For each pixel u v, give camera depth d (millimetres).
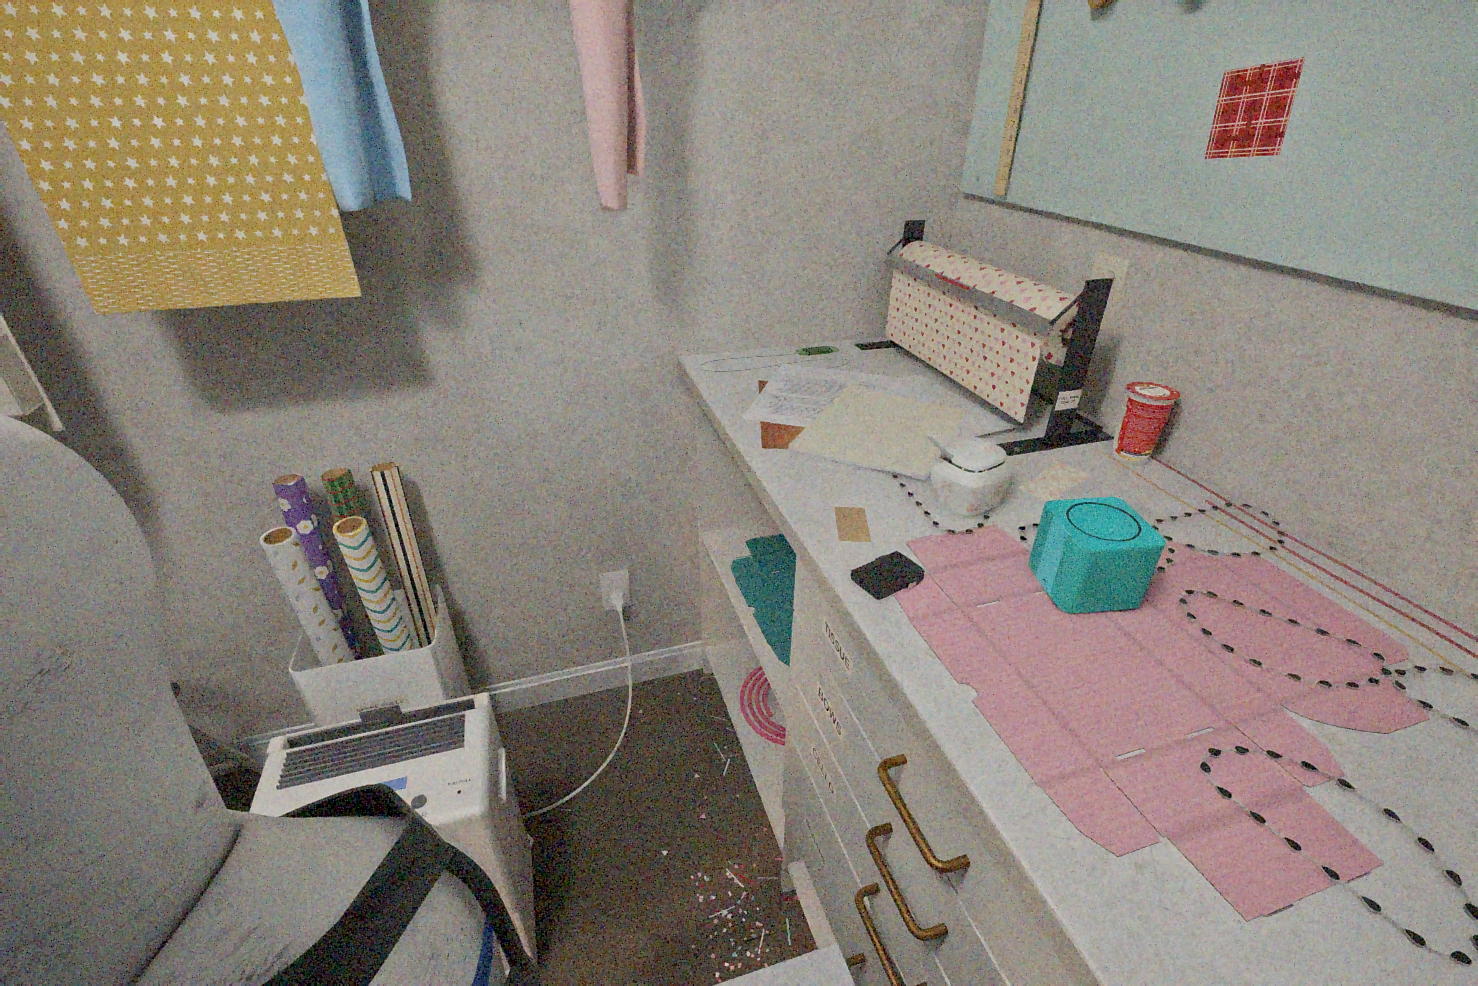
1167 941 445
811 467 999
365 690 1271
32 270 1029
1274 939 446
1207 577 775
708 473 1535
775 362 1379
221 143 862
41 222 1005
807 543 833
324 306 1172
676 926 1297
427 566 1481
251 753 1571
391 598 1198
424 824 230
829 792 924
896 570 761
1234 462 933
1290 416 853
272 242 931
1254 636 691
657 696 1787
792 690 1019
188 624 1384
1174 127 921
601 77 924
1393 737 586
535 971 285
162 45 802
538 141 1144
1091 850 498
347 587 1449
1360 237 736
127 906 194
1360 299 762
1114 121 1010
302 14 796
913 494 922
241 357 1173
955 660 661
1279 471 876
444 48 1045
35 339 1073
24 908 175
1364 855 493
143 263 898
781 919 1309
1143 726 593
